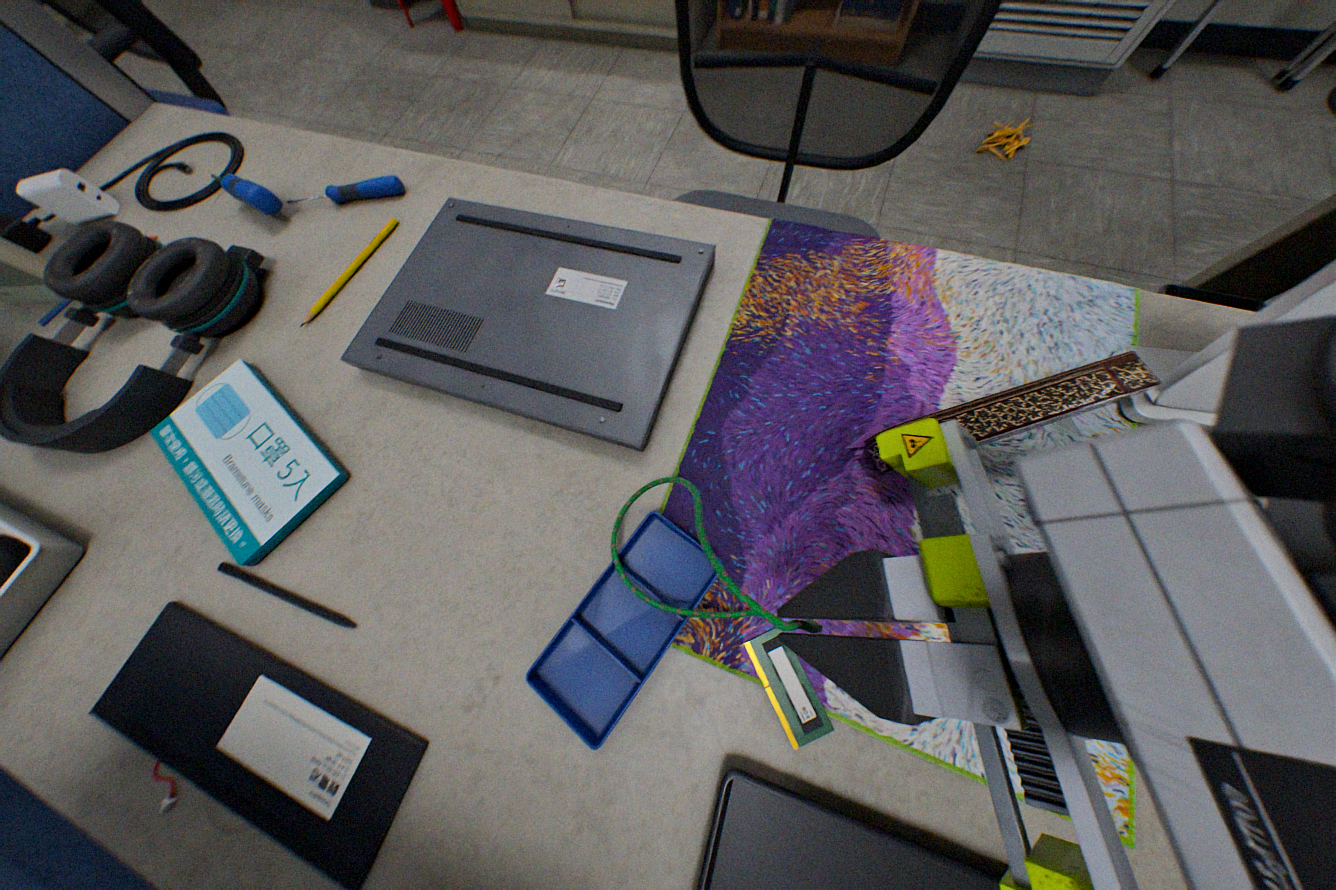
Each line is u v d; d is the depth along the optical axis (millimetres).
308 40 2047
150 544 329
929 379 314
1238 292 827
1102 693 95
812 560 276
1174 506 61
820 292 351
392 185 436
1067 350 311
